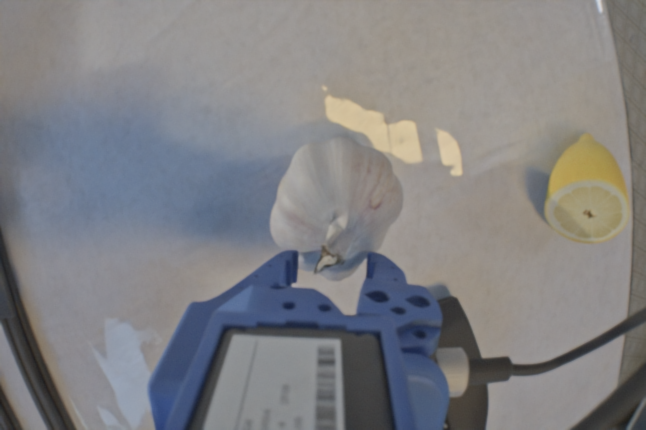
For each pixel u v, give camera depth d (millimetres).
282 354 54
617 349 250
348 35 187
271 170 204
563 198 180
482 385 200
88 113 192
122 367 235
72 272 217
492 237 217
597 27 182
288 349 55
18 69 181
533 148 203
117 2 177
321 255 142
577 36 185
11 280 211
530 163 206
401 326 83
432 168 205
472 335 203
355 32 187
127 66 187
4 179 199
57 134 194
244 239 213
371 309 88
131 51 185
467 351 201
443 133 201
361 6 183
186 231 211
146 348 231
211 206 208
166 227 210
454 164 205
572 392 256
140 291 220
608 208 166
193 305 103
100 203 206
